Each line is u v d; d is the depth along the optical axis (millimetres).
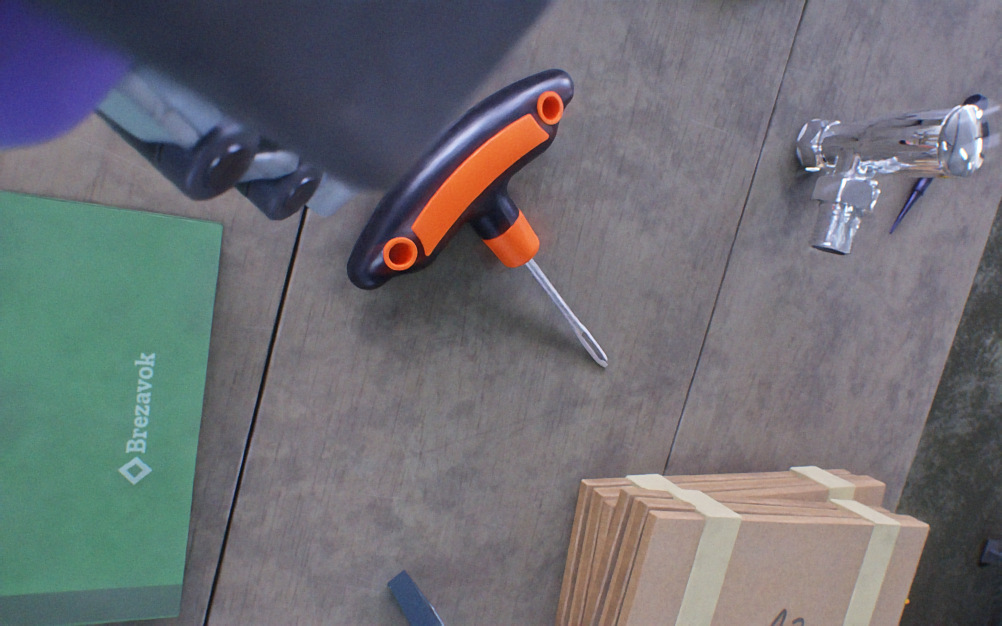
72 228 226
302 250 271
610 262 334
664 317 354
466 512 327
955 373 1834
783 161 369
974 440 1937
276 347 275
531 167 306
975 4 408
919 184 411
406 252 268
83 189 236
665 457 374
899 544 381
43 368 231
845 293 410
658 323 353
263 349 272
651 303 349
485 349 314
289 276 274
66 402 236
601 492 335
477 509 329
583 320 334
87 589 250
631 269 340
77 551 246
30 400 231
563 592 358
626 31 312
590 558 337
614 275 336
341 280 280
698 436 382
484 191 269
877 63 384
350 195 140
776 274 383
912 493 1860
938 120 300
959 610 2088
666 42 322
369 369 293
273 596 294
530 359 325
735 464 399
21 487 235
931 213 429
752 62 346
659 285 349
